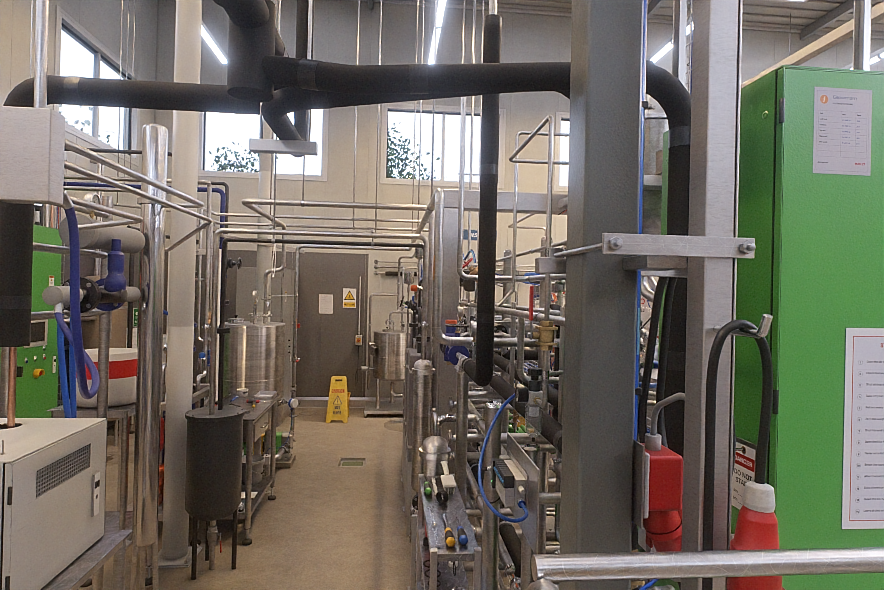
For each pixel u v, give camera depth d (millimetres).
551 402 2298
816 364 1139
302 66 1329
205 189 6011
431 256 3792
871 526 1149
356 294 8574
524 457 1661
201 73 8361
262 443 5663
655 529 951
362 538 4057
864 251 1149
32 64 5467
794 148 1135
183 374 3651
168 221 8312
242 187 8415
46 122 1525
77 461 1868
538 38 8854
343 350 8554
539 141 8853
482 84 1331
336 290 8545
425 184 8667
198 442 3411
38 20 1543
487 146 2016
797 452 1134
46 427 1901
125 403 3123
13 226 1869
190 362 3695
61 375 2291
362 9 8591
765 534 732
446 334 3134
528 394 1468
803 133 1137
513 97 8814
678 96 1331
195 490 3413
